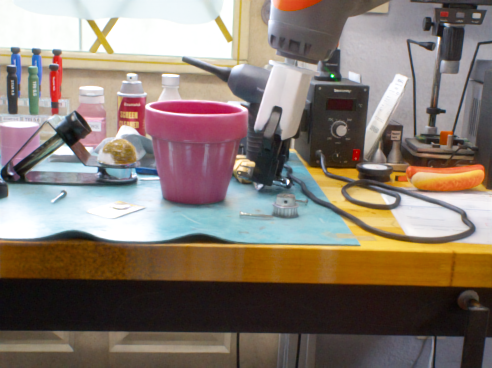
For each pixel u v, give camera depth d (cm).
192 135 91.5
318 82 124.3
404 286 86.6
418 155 126.6
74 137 103.7
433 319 88.0
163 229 85.1
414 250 83.3
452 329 88.5
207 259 81.6
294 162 127.4
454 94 159.0
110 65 153.5
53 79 125.0
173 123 91.6
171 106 102.6
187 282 84.4
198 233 81.0
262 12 154.0
